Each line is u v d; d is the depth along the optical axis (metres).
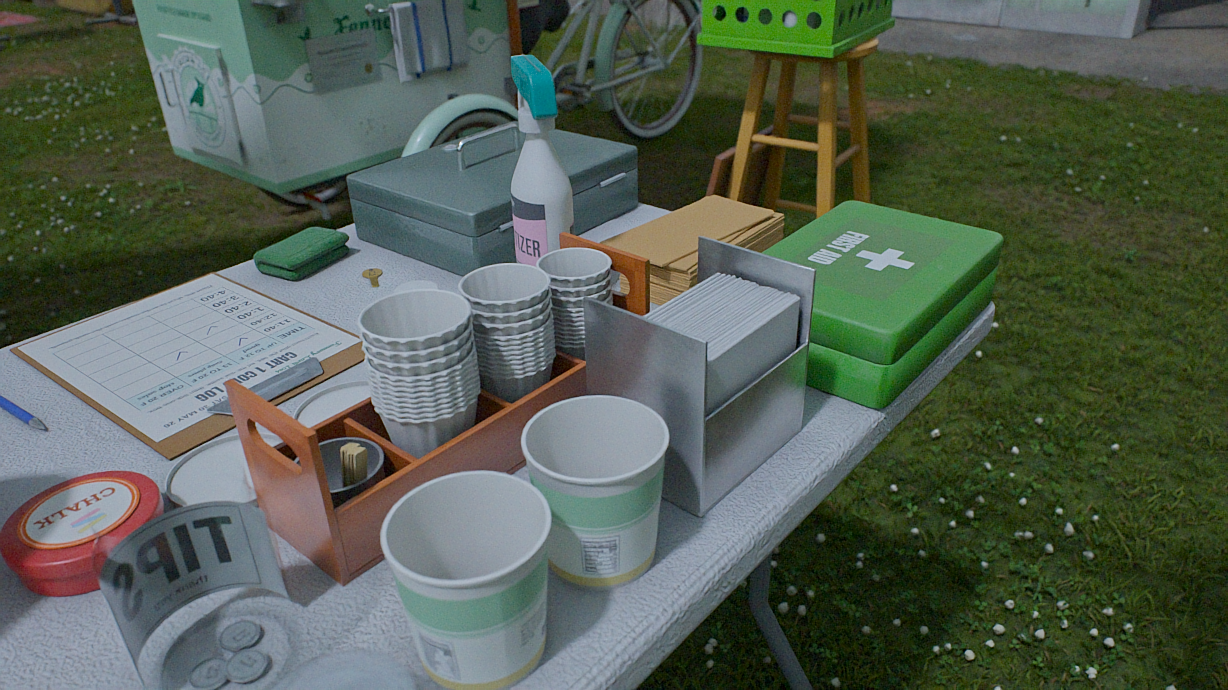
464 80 2.770
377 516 0.606
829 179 2.223
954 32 5.998
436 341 0.617
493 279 0.735
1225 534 1.688
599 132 4.143
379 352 0.622
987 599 1.560
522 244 0.904
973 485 1.819
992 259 0.888
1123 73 4.875
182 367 0.859
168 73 2.530
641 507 0.564
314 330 0.919
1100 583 1.587
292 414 0.789
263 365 0.858
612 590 0.594
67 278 2.836
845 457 0.734
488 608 0.481
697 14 4.002
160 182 3.654
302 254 1.032
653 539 0.600
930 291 0.794
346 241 1.085
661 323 0.651
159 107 4.704
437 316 0.681
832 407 0.777
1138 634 1.484
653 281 0.948
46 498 0.638
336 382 0.835
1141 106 4.294
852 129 2.371
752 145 2.334
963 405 2.091
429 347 0.619
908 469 1.886
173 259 2.960
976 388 2.154
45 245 3.103
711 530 0.643
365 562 0.611
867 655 1.460
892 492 1.821
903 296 0.787
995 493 1.810
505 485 0.545
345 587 0.602
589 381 0.677
